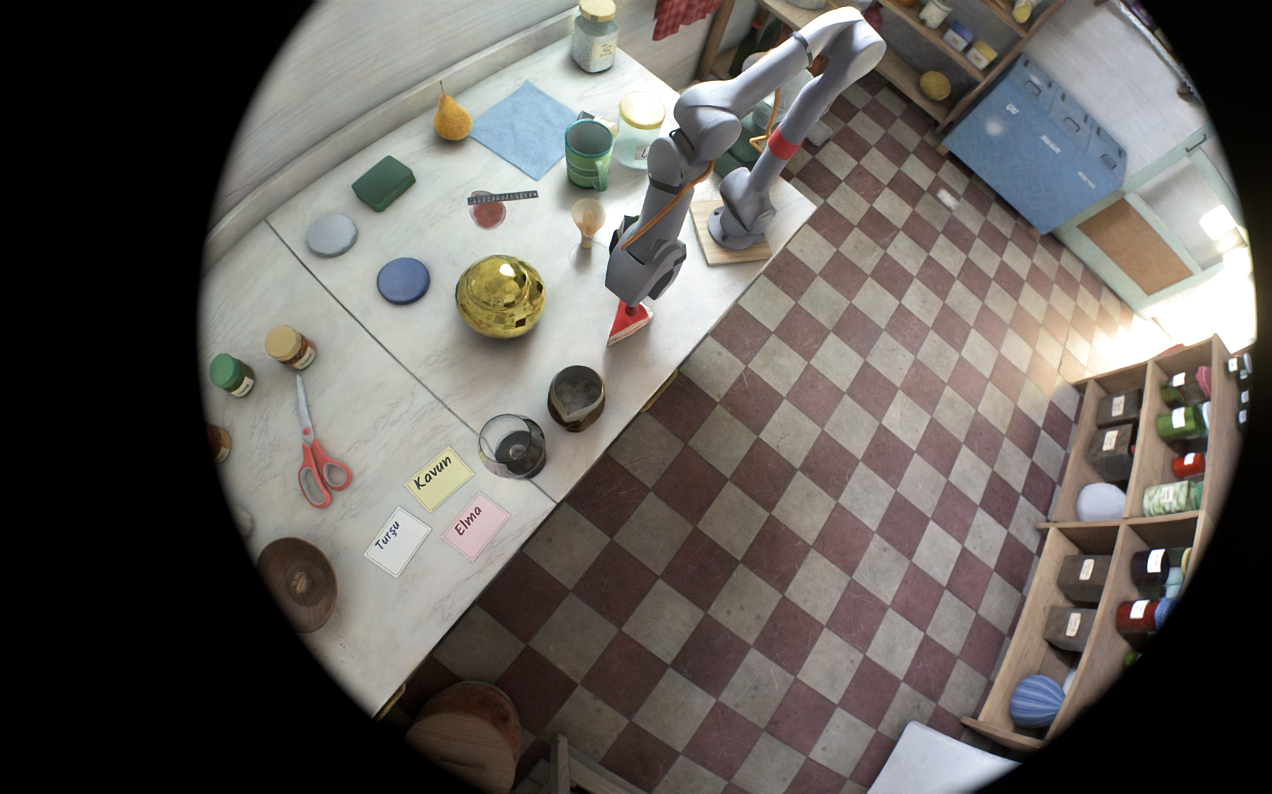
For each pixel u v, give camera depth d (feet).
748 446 5.611
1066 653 5.457
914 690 5.097
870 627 5.242
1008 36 7.813
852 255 7.267
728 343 6.035
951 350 7.197
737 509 5.298
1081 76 7.503
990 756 3.625
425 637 1.889
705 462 5.380
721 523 5.186
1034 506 6.633
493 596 4.240
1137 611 4.352
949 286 7.707
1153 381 6.352
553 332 2.603
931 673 5.234
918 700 5.063
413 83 2.672
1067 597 5.781
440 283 2.499
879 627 5.274
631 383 2.635
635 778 3.962
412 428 2.200
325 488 1.951
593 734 4.027
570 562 4.575
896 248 7.632
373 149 2.644
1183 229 8.020
